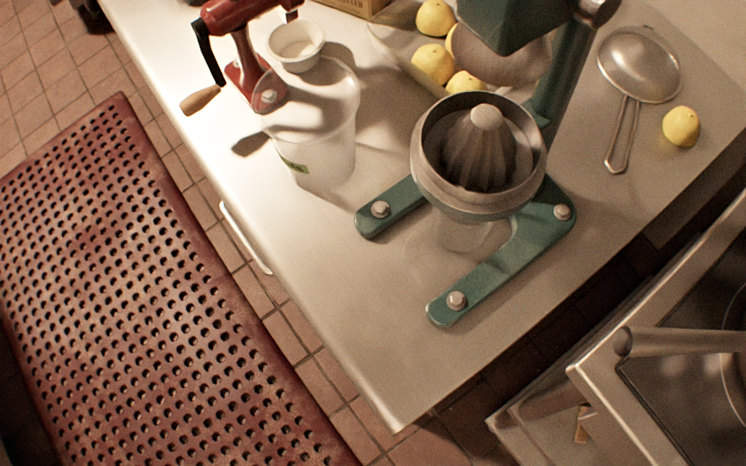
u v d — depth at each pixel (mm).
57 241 1606
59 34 1959
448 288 636
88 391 1415
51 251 1579
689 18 848
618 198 689
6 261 1573
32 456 1354
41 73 1884
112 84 1827
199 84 780
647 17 809
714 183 1042
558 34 429
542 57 360
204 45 638
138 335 1473
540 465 1186
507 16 308
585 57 446
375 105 751
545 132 540
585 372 532
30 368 1441
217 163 728
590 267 656
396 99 754
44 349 1462
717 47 831
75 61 1890
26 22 2016
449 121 541
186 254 1557
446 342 631
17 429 1385
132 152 1696
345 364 631
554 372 992
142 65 807
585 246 666
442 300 630
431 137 534
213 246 1578
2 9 2077
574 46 429
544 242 651
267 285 1529
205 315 1489
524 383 1405
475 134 469
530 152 523
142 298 1513
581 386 547
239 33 651
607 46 753
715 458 484
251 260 1560
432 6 763
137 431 1373
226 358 1444
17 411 1405
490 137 466
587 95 749
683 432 498
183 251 1561
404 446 1359
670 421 503
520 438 1212
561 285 649
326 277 664
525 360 1427
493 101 528
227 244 1578
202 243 1573
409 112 745
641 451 501
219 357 1459
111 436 1367
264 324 1489
